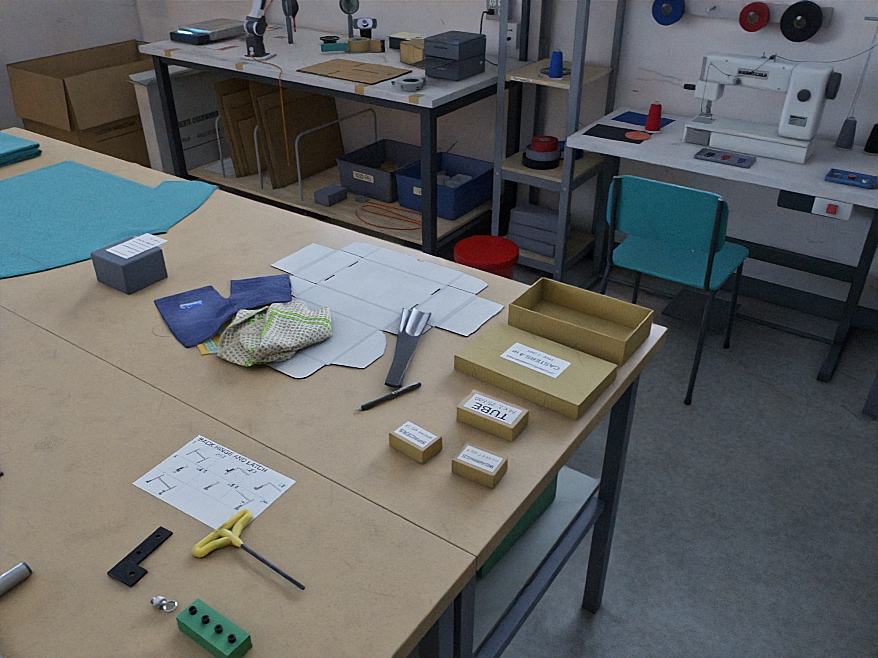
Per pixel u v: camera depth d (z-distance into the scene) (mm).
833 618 1992
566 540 1695
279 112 3896
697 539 2225
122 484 1193
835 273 2956
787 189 2620
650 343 1539
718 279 2644
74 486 1189
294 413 1346
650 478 2445
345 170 3882
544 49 3487
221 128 4581
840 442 2595
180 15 4816
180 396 1389
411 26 3865
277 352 1479
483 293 1718
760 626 1971
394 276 1783
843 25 2792
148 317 1630
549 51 3496
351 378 1436
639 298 3451
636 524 2276
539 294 1672
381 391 1401
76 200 2182
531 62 3515
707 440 2605
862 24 2757
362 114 4307
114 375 1446
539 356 1439
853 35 2788
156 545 1080
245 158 4122
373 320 1612
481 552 1079
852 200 2516
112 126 4272
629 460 2519
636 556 2171
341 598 1008
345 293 1713
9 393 1397
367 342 1538
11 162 2456
